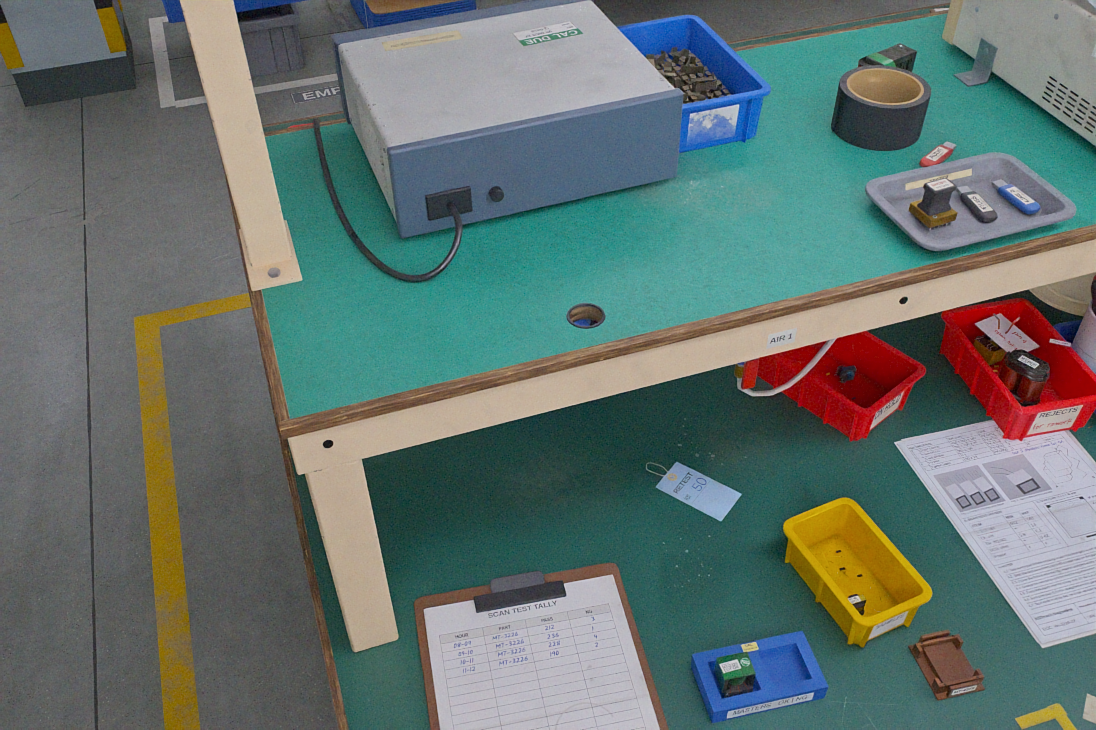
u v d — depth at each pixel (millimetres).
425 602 1134
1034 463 1267
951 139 1155
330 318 949
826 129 1175
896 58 1207
